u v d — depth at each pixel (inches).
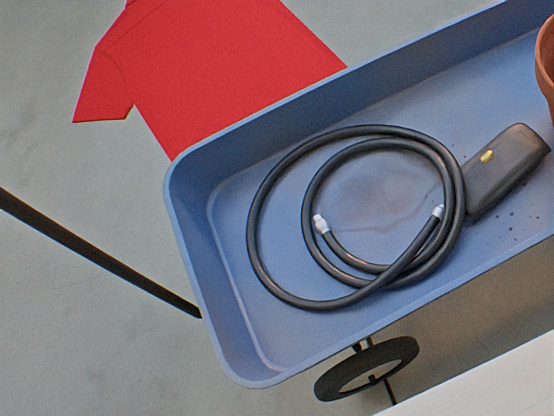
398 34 52.42
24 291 43.19
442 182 34.33
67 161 47.88
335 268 33.40
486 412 17.84
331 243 33.79
